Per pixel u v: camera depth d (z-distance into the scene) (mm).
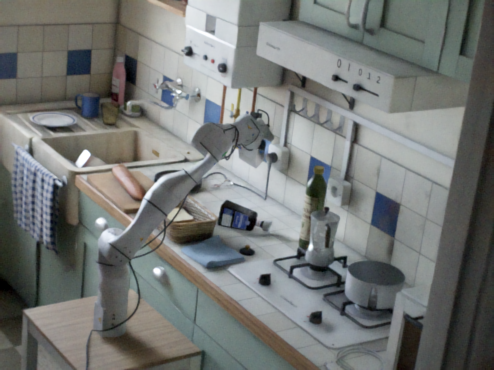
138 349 3065
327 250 3168
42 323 3152
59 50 4612
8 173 4495
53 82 4651
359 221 3403
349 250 3444
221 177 3980
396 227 3253
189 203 3692
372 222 3348
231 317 3056
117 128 4455
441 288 1711
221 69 3573
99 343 3075
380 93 2561
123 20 4676
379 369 2714
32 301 4426
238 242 3411
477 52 1584
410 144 3148
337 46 2764
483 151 1581
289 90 3637
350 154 3404
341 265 3302
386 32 2725
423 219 3143
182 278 3278
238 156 3980
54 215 3954
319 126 3527
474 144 1595
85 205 3846
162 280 3355
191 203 3529
